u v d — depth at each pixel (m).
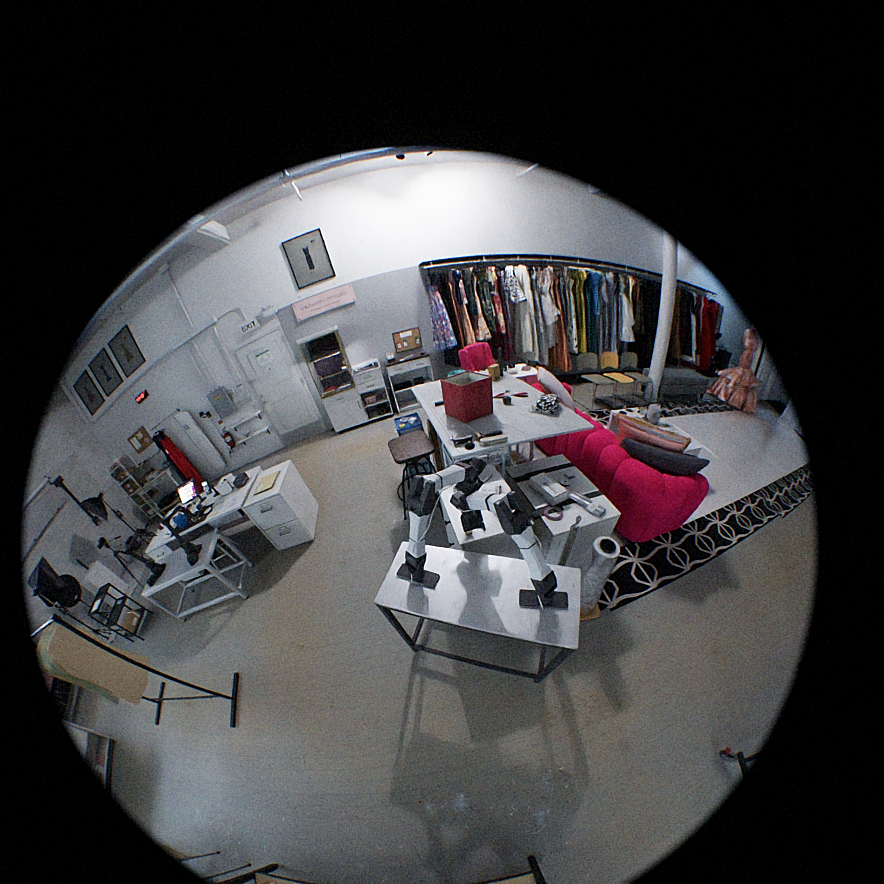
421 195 1.905
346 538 2.620
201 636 2.192
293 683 1.741
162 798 1.083
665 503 1.417
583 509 1.415
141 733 1.504
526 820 0.934
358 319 3.356
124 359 2.390
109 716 1.622
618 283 2.677
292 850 0.935
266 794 1.203
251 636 2.085
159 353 2.666
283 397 4.049
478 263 2.852
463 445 1.557
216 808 1.101
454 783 1.162
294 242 2.172
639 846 0.604
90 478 2.986
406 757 1.308
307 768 1.322
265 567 2.623
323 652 1.870
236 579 2.612
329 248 2.388
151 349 2.544
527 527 0.838
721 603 1.296
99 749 1.219
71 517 2.512
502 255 2.592
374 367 3.687
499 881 0.624
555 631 0.881
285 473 2.372
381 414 4.382
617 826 0.744
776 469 1.787
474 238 2.515
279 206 1.645
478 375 1.672
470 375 1.746
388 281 2.965
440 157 1.305
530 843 0.837
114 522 3.590
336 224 2.109
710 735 0.832
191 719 1.609
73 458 2.521
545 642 0.866
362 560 2.384
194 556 1.938
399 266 2.801
